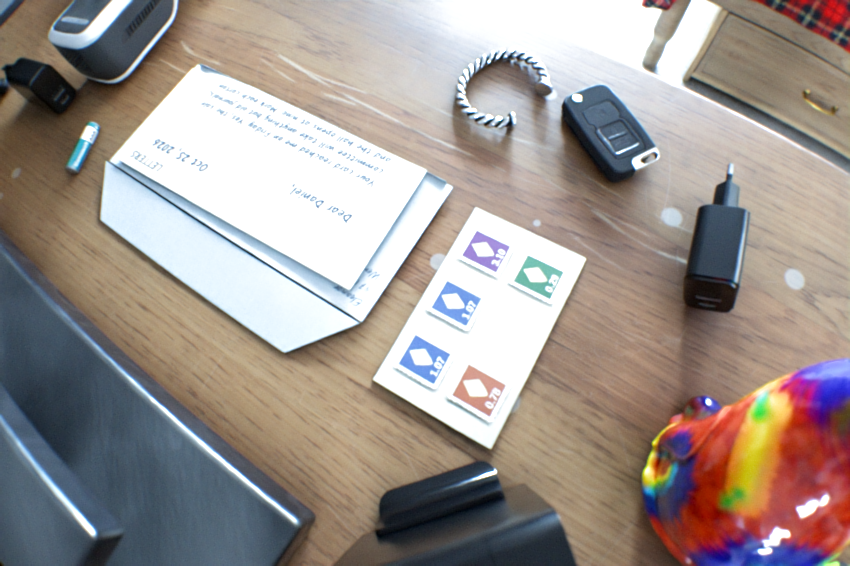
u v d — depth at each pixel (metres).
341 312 0.259
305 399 0.250
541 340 0.249
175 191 0.294
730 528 0.145
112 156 0.321
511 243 0.270
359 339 0.259
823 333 0.239
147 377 0.239
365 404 0.246
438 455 0.235
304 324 0.261
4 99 0.362
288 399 0.250
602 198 0.279
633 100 0.303
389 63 0.330
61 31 0.300
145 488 0.200
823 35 0.879
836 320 0.241
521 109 0.307
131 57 0.335
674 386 0.237
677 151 0.287
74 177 0.318
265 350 0.261
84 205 0.308
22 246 0.301
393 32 0.341
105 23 0.302
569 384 0.242
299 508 0.207
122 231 0.295
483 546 0.139
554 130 0.299
